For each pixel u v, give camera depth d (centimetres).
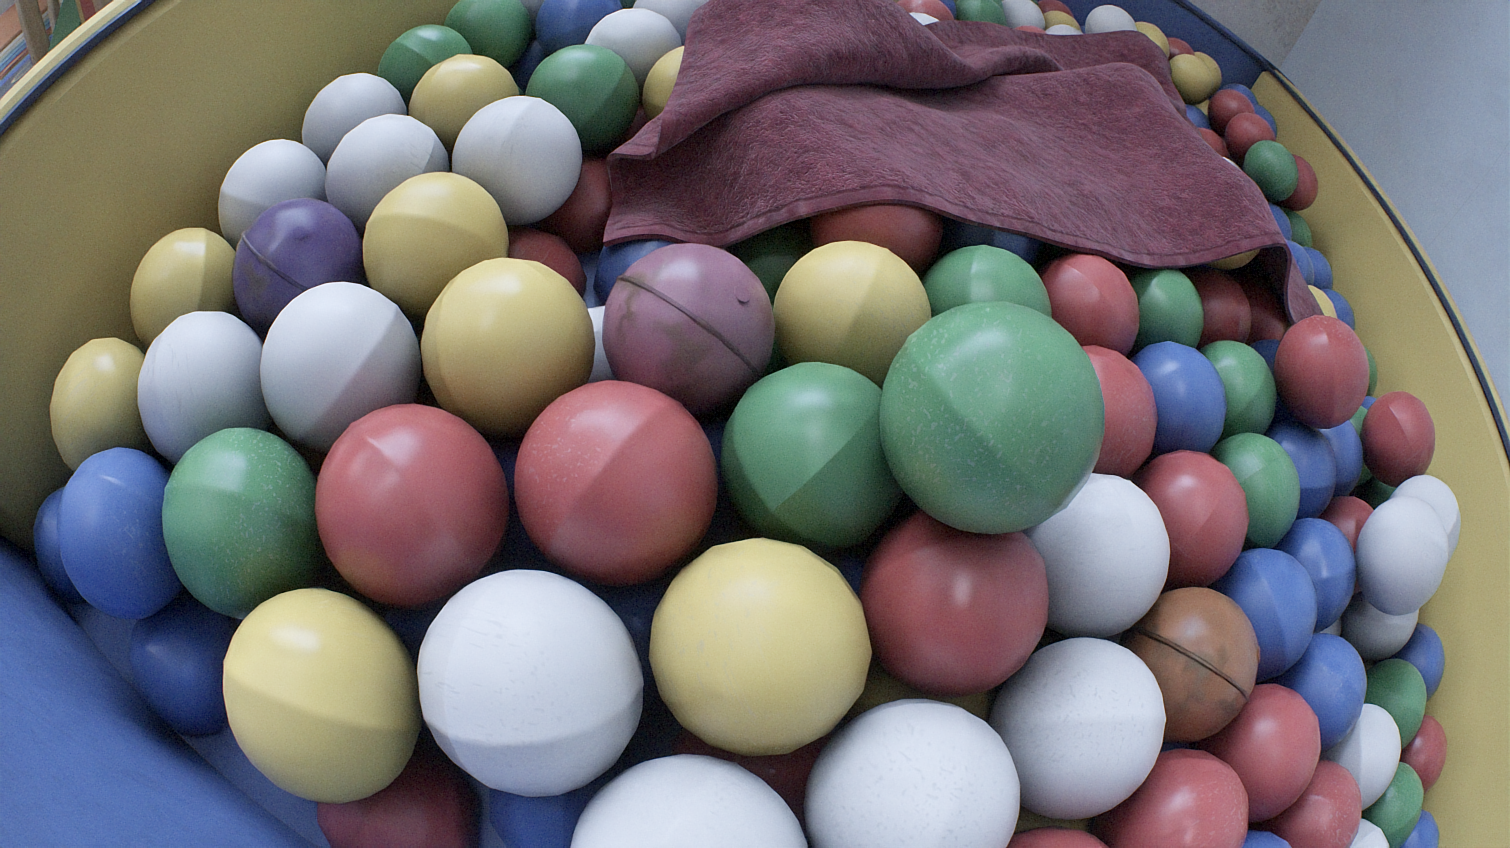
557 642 15.1
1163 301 30.4
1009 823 14.6
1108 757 15.8
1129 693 16.8
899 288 24.3
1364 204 41.9
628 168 33.7
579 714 14.6
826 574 18.2
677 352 22.0
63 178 13.8
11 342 13.0
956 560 18.6
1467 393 25.6
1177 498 23.2
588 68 30.2
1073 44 48.2
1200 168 31.0
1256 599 21.5
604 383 20.4
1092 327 28.4
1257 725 18.2
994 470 15.2
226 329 18.5
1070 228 30.2
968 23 45.5
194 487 14.1
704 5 32.1
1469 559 22.4
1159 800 16.3
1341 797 15.2
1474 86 21.7
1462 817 12.2
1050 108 37.1
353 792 13.3
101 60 12.8
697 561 19.1
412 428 17.4
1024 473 15.0
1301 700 18.0
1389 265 37.9
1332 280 44.6
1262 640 20.7
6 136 8.5
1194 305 30.0
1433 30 26.1
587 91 30.6
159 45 16.4
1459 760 15.7
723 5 31.5
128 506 13.9
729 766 16.3
